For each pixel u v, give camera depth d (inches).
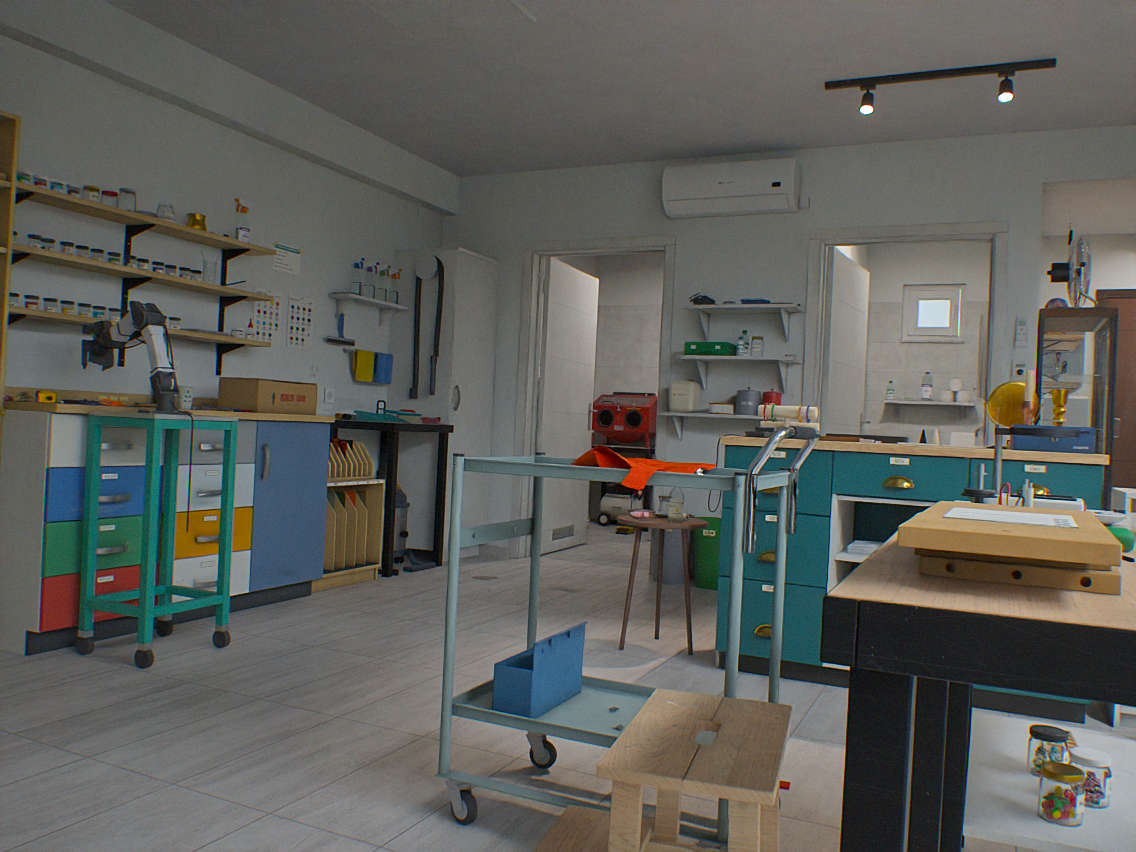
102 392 157.61
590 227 235.09
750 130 201.47
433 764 94.35
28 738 94.90
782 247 213.97
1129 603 26.19
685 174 216.29
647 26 151.60
